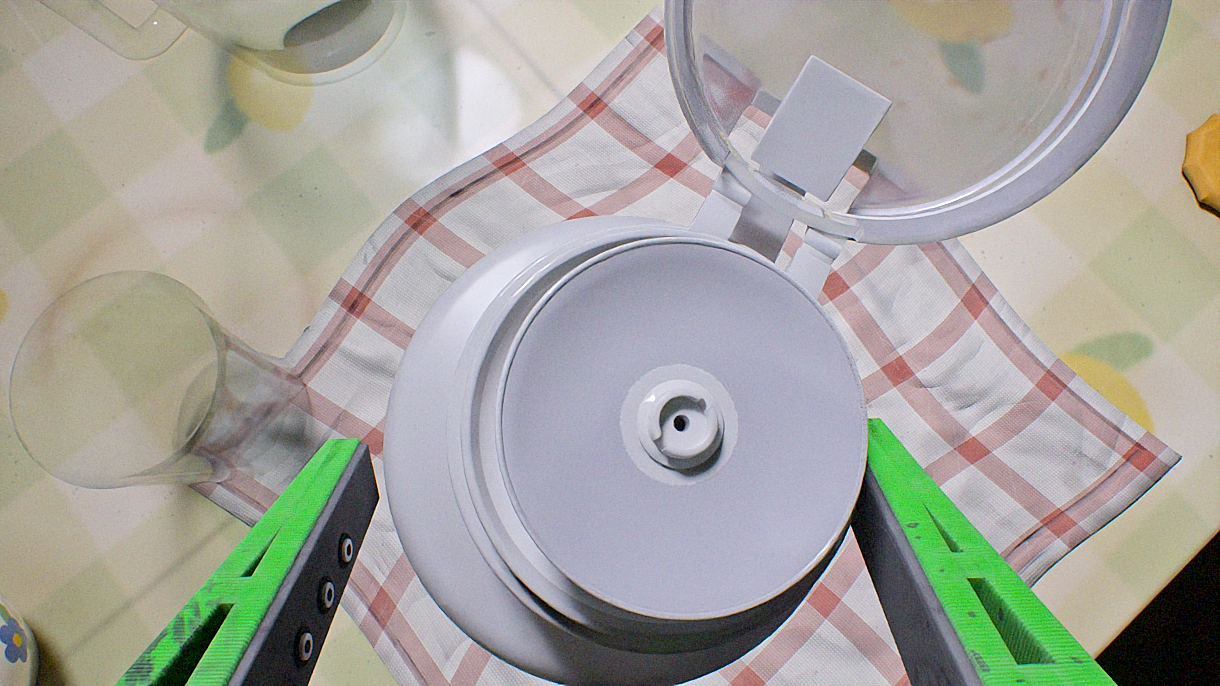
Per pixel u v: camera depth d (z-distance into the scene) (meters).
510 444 0.068
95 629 0.324
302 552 0.076
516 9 0.386
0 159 0.371
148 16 0.388
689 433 0.072
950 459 0.334
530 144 0.369
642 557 0.069
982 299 0.350
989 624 0.063
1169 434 0.336
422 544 0.092
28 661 0.294
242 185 0.367
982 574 0.068
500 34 0.383
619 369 0.073
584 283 0.071
